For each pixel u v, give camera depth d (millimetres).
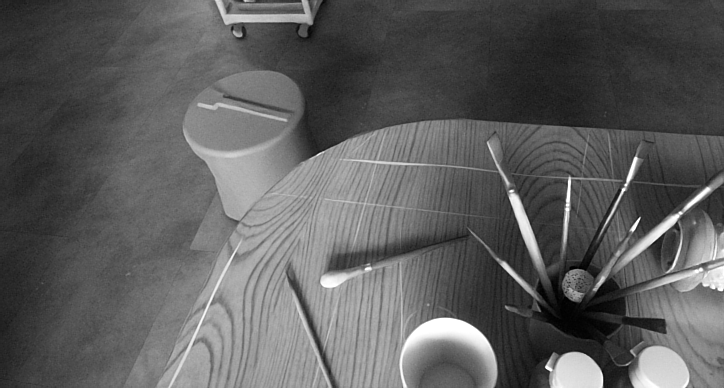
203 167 1771
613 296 425
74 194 1760
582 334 494
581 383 317
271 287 574
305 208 643
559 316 442
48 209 1727
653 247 549
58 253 1595
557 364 327
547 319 385
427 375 441
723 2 2036
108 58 2313
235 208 1516
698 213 474
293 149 1340
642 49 1905
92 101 2108
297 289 568
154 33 2410
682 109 1679
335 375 499
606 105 1733
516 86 1853
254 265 596
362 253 589
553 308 449
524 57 1957
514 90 1840
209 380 511
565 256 443
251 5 2172
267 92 1371
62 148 1931
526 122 1726
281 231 624
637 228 567
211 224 1597
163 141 1887
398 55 2063
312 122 1857
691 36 1920
